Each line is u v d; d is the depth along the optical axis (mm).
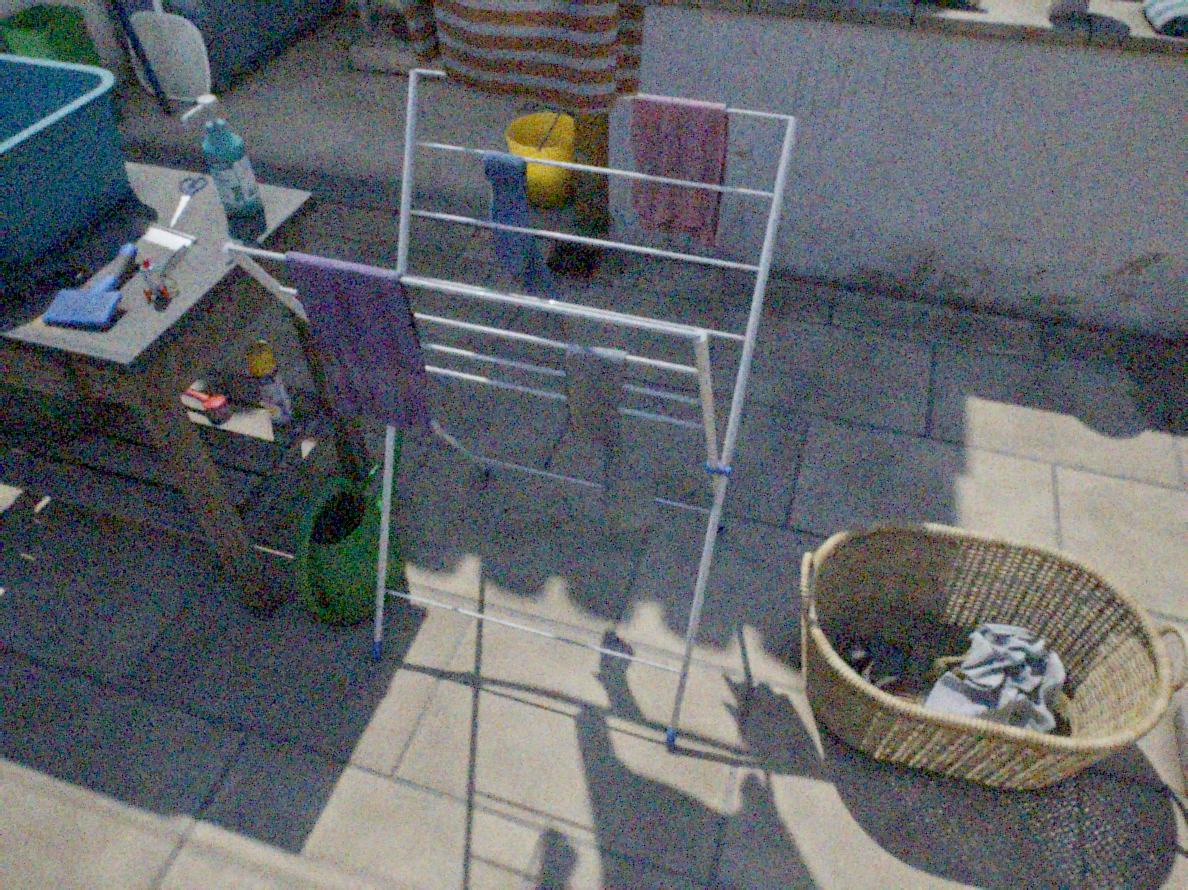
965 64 2091
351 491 1721
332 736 1610
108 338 1281
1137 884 1417
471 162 3191
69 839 1483
